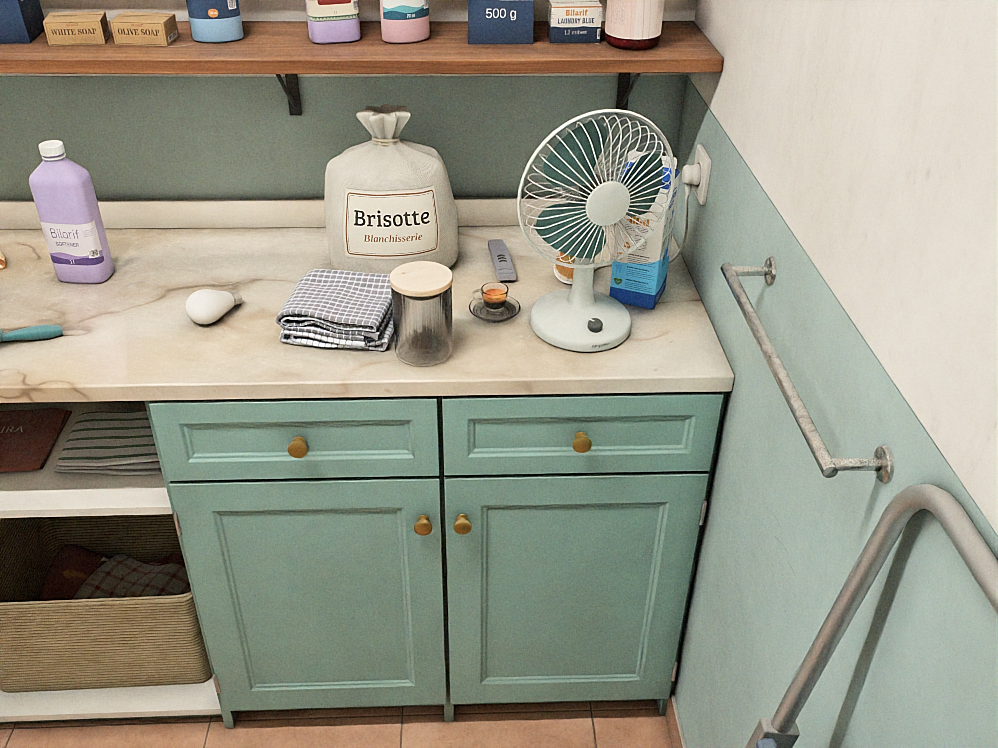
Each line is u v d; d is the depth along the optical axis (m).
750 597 1.435
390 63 1.516
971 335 0.811
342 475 1.580
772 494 1.326
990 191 0.780
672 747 1.955
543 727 1.996
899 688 0.953
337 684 1.895
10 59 1.493
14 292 1.689
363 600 1.763
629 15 1.521
